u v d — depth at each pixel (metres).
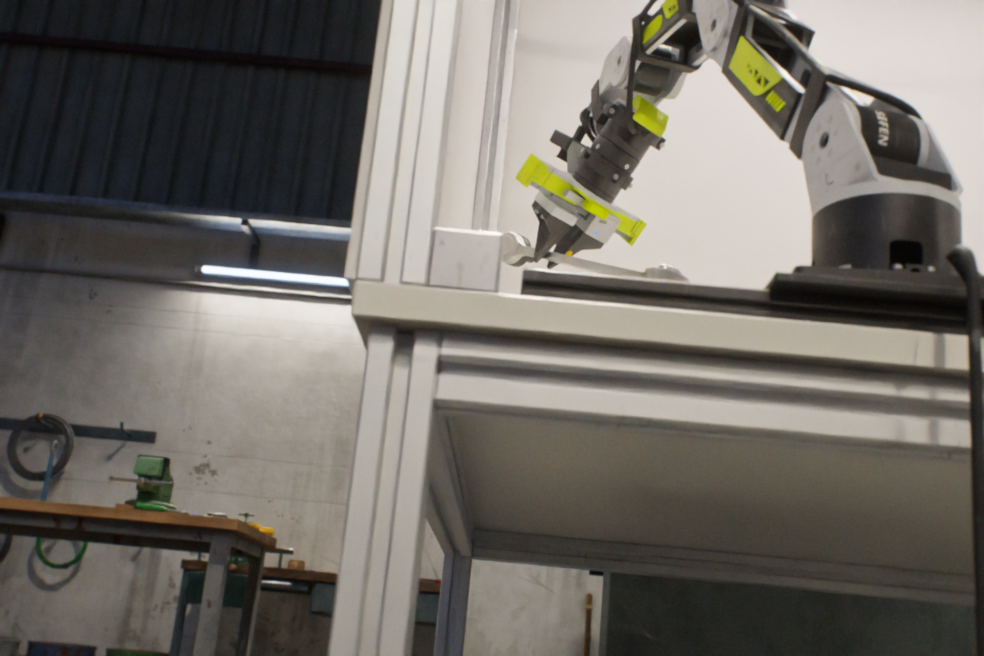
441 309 0.614
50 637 5.904
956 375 0.617
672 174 1.829
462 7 0.699
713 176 1.829
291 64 7.081
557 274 0.633
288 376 6.318
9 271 6.466
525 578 6.027
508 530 1.597
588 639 5.850
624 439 0.877
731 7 0.959
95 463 6.164
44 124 7.021
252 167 6.962
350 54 7.169
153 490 3.660
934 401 0.616
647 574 1.625
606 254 1.788
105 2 7.249
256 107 7.077
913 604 1.919
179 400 6.270
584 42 1.894
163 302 6.429
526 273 0.633
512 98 1.862
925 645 1.906
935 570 1.593
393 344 0.619
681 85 1.212
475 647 5.923
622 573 1.790
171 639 5.911
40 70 7.126
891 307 0.631
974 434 0.540
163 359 6.335
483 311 0.614
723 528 1.354
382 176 0.636
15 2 7.228
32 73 7.090
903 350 0.612
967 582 1.604
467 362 0.625
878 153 0.737
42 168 6.908
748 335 0.613
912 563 1.534
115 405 6.256
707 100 1.867
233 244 6.534
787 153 1.843
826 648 1.855
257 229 6.364
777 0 1.003
